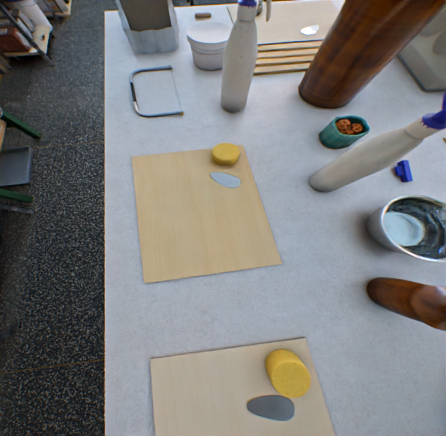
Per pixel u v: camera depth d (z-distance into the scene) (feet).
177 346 0.935
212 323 0.968
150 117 1.410
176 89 1.505
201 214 1.148
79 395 2.843
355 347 0.937
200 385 0.874
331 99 1.351
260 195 1.205
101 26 5.764
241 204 1.171
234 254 1.070
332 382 0.891
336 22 1.017
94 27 5.746
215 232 1.112
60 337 3.088
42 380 2.901
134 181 1.219
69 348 3.039
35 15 5.199
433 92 1.508
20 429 2.713
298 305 0.998
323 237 1.118
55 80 5.003
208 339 0.945
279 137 1.356
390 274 1.051
